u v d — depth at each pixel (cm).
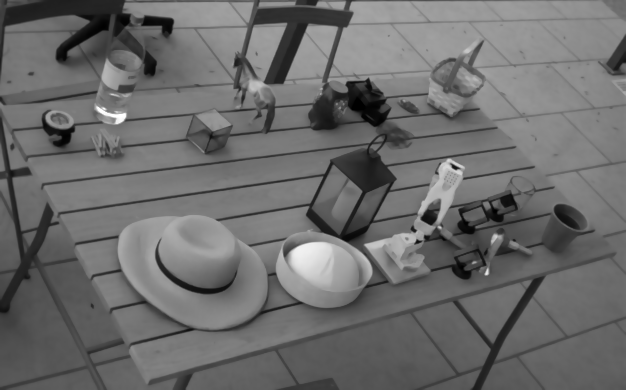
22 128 239.0
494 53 539.6
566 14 619.7
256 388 302.0
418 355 339.1
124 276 214.8
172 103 268.8
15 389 270.7
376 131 295.9
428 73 494.4
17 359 278.4
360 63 476.7
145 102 264.7
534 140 482.9
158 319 209.2
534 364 357.7
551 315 383.2
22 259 278.6
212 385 296.7
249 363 308.5
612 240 440.4
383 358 331.8
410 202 274.9
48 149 236.6
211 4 466.8
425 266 253.2
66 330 292.2
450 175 249.2
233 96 282.1
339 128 289.8
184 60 422.8
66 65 389.5
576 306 393.4
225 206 244.7
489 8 582.5
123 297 210.2
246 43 332.7
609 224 449.7
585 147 496.6
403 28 521.8
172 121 262.8
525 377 350.7
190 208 239.3
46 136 239.8
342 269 229.5
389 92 316.1
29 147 234.6
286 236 244.6
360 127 294.4
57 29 405.7
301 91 297.4
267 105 269.4
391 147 292.4
